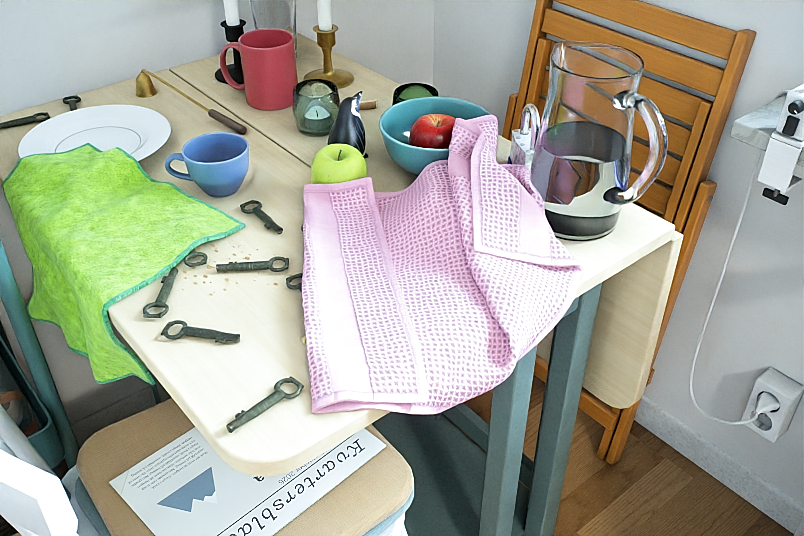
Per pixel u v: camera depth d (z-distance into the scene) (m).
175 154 0.972
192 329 0.785
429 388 0.745
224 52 1.191
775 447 1.424
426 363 0.751
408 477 0.951
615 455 1.557
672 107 1.279
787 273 1.267
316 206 0.958
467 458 1.460
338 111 1.031
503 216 0.870
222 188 0.975
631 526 1.473
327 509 0.913
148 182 1.017
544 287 0.838
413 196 0.933
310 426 0.697
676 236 0.974
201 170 0.952
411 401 0.725
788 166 0.985
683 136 1.278
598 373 1.180
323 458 0.968
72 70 1.249
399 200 0.965
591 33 1.343
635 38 1.289
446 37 1.684
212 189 0.976
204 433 0.706
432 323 0.788
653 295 1.029
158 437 0.997
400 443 1.488
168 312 0.820
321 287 0.826
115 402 1.624
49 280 0.968
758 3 1.134
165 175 1.041
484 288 0.816
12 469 0.512
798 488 1.420
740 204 1.285
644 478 1.560
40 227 0.941
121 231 0.930
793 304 1.281
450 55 1.696
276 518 0.899
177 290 0.849
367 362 0.740
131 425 1.013
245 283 0.858
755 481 1.482
